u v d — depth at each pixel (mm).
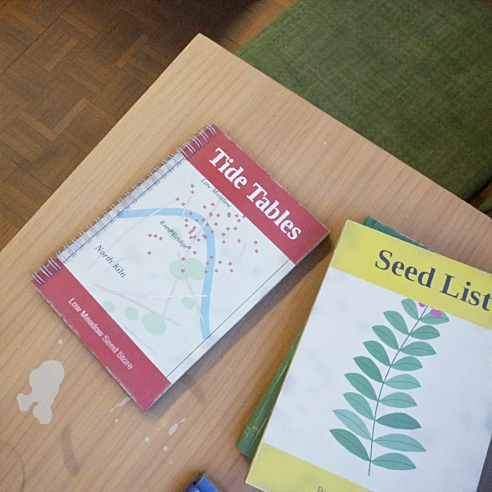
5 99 1289
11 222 1201
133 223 412
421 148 742
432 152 740
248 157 426
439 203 423
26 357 394
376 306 363
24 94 1293
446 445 338
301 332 378
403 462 335
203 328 388
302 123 445
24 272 412
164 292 396
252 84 456
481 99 761
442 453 336
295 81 772
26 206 1211
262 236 407
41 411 383
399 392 347
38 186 1225
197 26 1341
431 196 425
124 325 390
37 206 1211
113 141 442
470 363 352
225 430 378
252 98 452
